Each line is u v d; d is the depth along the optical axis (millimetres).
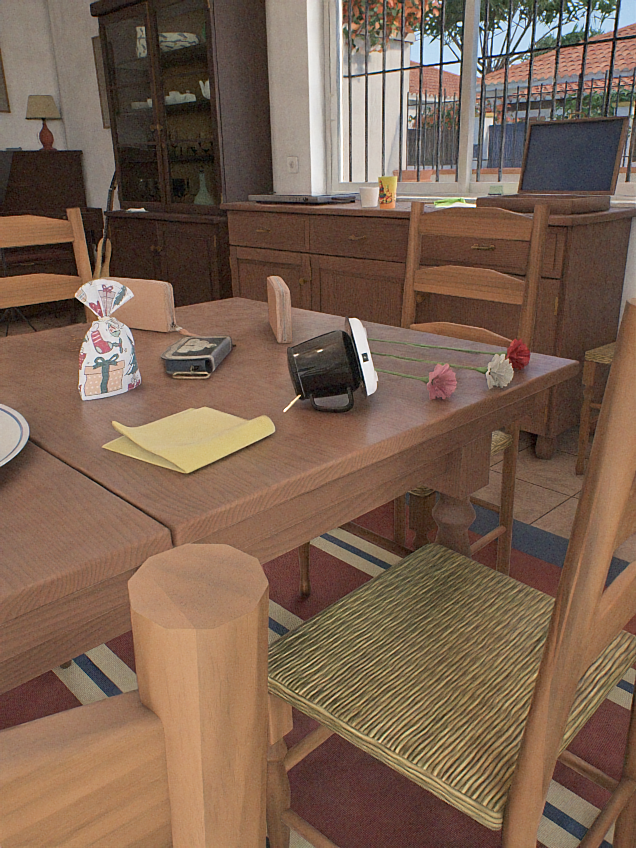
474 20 3025
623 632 959
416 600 1039
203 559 177
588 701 841
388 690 863
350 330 939
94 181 5523
